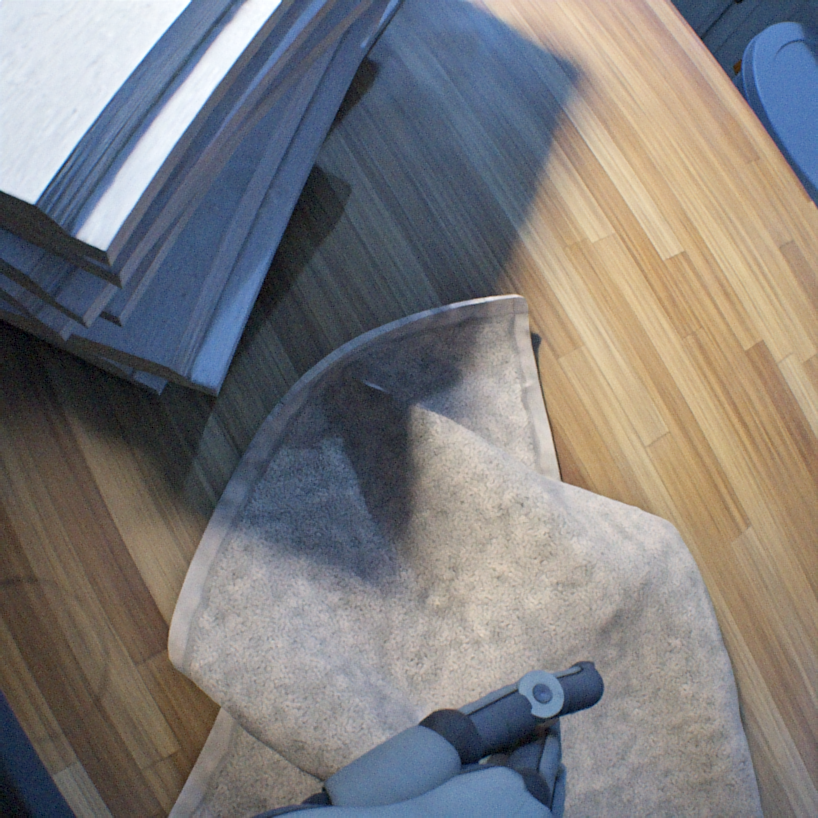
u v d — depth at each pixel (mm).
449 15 419
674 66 468
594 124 427
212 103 205
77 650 276
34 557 280
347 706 267
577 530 315
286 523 310
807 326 437
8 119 169
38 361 300
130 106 185
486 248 379
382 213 367
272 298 339
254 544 302
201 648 276
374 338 322
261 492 309
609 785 315
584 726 317
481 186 389
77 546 287
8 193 164
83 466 296
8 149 167
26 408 294
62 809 106
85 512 291
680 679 322
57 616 277
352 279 353
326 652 287
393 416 320
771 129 1056
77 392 302
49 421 296
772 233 450
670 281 410
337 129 373
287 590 300
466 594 320
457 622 318
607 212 410
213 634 280
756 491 390
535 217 394
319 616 301
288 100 320
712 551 372
